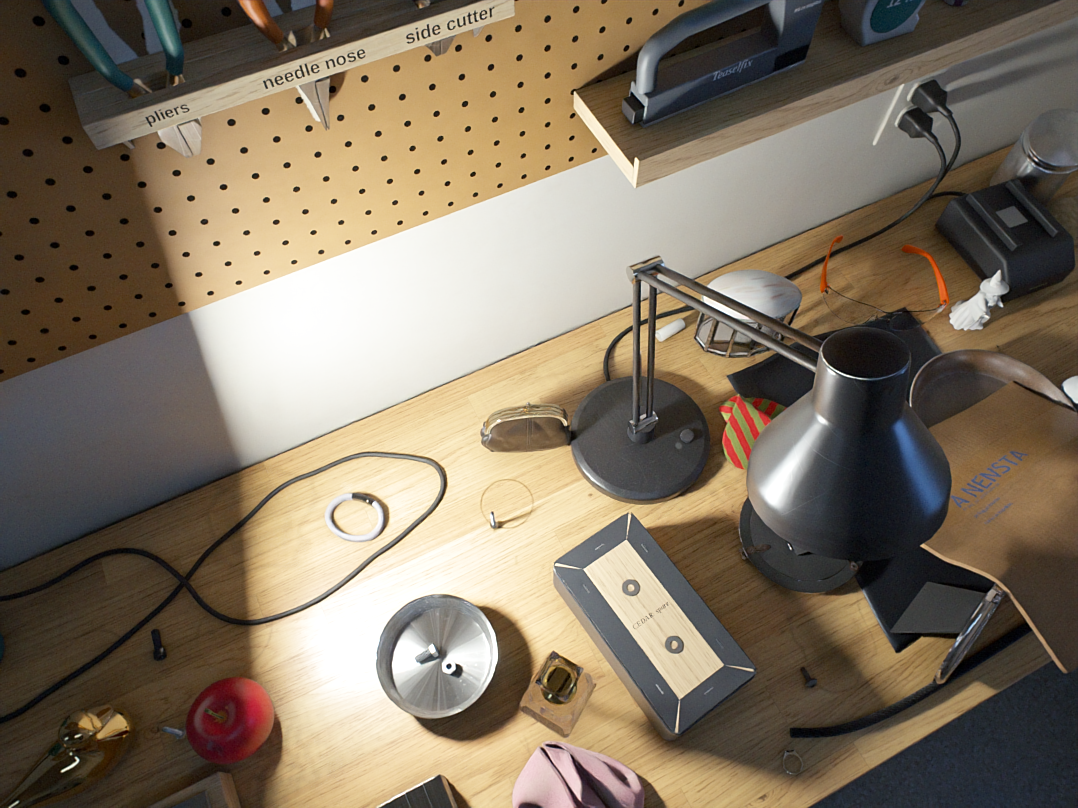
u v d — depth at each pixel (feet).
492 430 2.878
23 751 2.544
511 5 1.702
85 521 2.913
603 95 2.187
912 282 3.419
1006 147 3.809
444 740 2.547
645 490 2.897
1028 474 2.671
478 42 1.926
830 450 1.590
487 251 2.713
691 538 2.868
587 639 2.697
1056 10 2.336
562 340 3.292
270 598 2.777
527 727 2.563
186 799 2.372
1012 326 3.302
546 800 2.380
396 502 2.948
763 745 2.529
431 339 2.987
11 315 1.945
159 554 2.860
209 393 2.645
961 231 3.404
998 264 3.272
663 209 2.996
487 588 2.787
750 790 2.467
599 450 2.973
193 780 2.498
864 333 1.549
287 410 2.931
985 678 2.622
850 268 3.460
